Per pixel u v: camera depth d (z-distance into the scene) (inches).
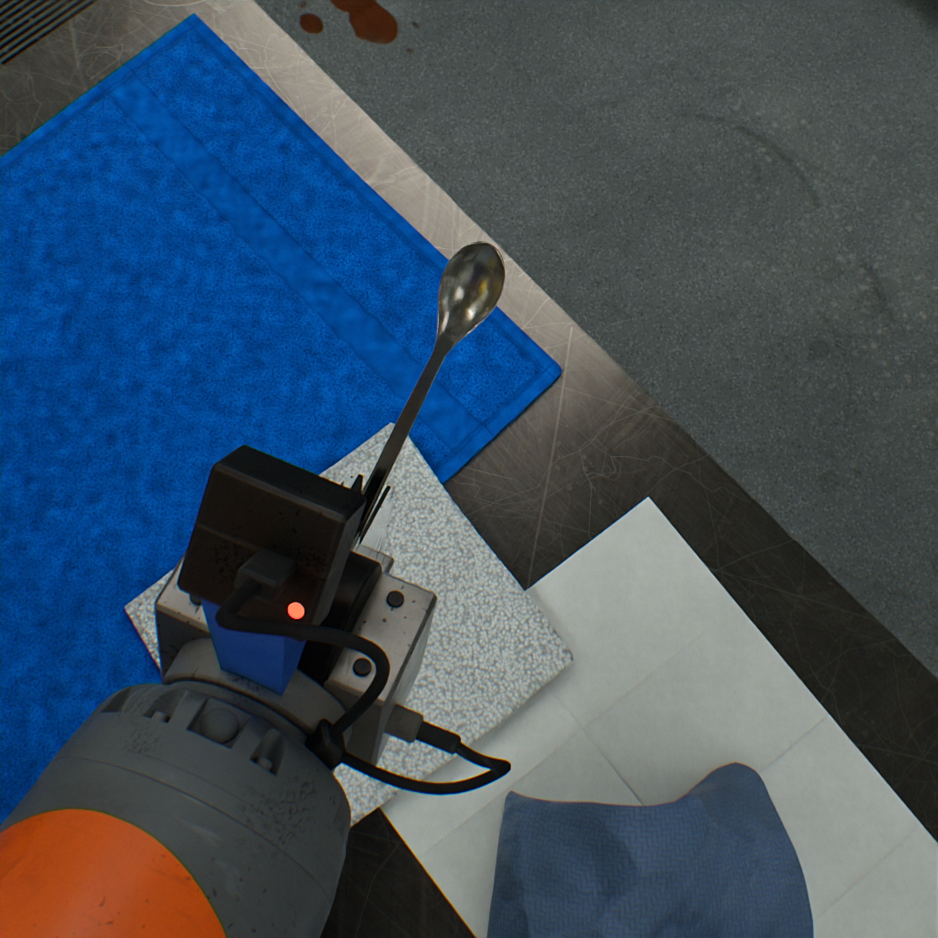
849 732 25.83
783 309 68.53
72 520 26.51
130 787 14.30
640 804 24.97
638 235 69.88
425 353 28.68
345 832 15.91
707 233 70.19
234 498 14.21
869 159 72.88
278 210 29.96
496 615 25.90
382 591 17.71
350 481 19.86
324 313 28.93
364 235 29.82
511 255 68.89
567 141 72.11
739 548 27.38
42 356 28.03
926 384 67.19
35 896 12.97
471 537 26.58
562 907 22.38
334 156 30.66
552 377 28.63
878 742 25.77
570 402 28.57
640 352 66.98
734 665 26.29
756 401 66.21
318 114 31.31
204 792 14.44
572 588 26.79
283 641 14.68
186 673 16.47
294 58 31.96
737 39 75.83
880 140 73.47
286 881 14.49
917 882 24.56
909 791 25.36
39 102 30.98
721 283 68.96
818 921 24.15
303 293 29.10
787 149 72.80
